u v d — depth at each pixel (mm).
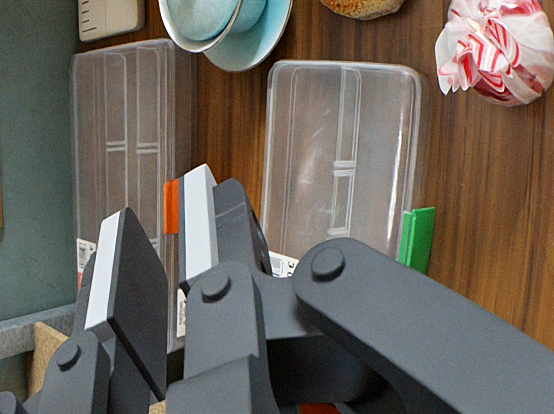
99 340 112
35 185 713
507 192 315
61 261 765
